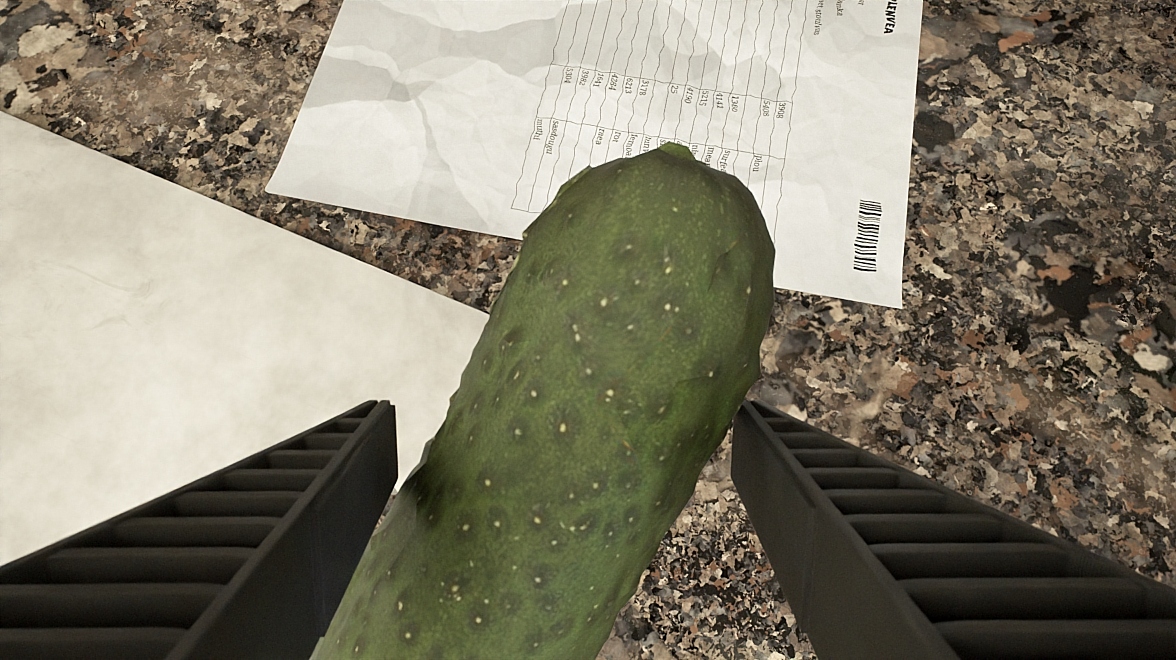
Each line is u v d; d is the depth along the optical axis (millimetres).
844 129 379
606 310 129
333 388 326
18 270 346
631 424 131
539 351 133
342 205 363
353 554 127
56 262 347
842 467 130
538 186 370
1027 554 96
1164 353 340
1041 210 364
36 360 331
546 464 132
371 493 139
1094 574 94
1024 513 317
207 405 324
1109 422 330
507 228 359
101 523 101
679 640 302
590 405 131
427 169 373
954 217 363
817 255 356
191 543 102
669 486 138
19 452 318
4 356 332
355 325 336
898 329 345
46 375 329
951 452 326
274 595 95
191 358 331
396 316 337
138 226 353
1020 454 326
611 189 135
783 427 147
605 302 129
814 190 368
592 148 376
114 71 395
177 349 333
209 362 330
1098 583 89
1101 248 357
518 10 405
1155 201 365
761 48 396
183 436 320
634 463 133
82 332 336
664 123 380
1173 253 356
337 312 338
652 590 309
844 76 389
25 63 397
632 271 129
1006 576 97
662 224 131
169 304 340
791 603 119
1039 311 347
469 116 383
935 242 359
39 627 86
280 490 120
